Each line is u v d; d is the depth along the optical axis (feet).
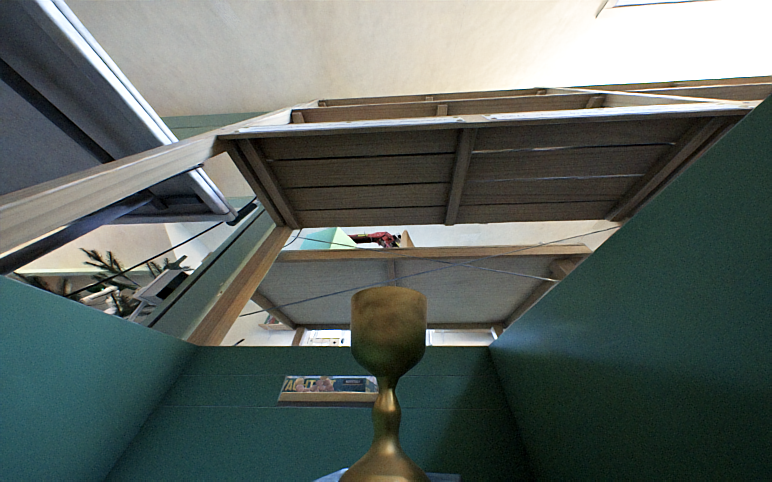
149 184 0.865
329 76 5.133
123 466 0.676
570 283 0.464
